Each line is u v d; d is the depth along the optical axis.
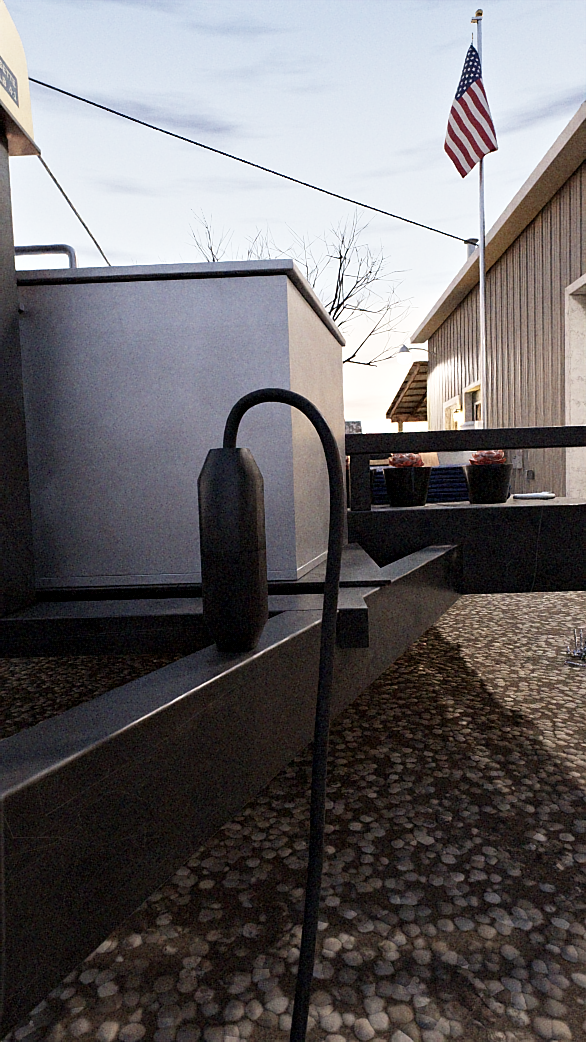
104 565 0.701
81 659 2.130
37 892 0.254
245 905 0.855
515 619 2.499
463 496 1.480
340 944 0.777
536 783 1.165
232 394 0.686
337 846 0.986
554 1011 0.670
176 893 0.886
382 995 0.698
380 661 0.671
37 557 0.702
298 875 0.917
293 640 0.474
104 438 0.692
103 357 0.686
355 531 1.109
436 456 3.198
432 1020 0.664
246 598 0.421
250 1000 0.698
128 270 0.671
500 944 0.768
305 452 0.755
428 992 0.700
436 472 1.443
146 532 0.698
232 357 0.683
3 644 0.571
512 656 1.989
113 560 0.701
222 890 0.889
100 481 0.695
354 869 0.926
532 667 1.868
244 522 0.418
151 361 0.685
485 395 6.592
